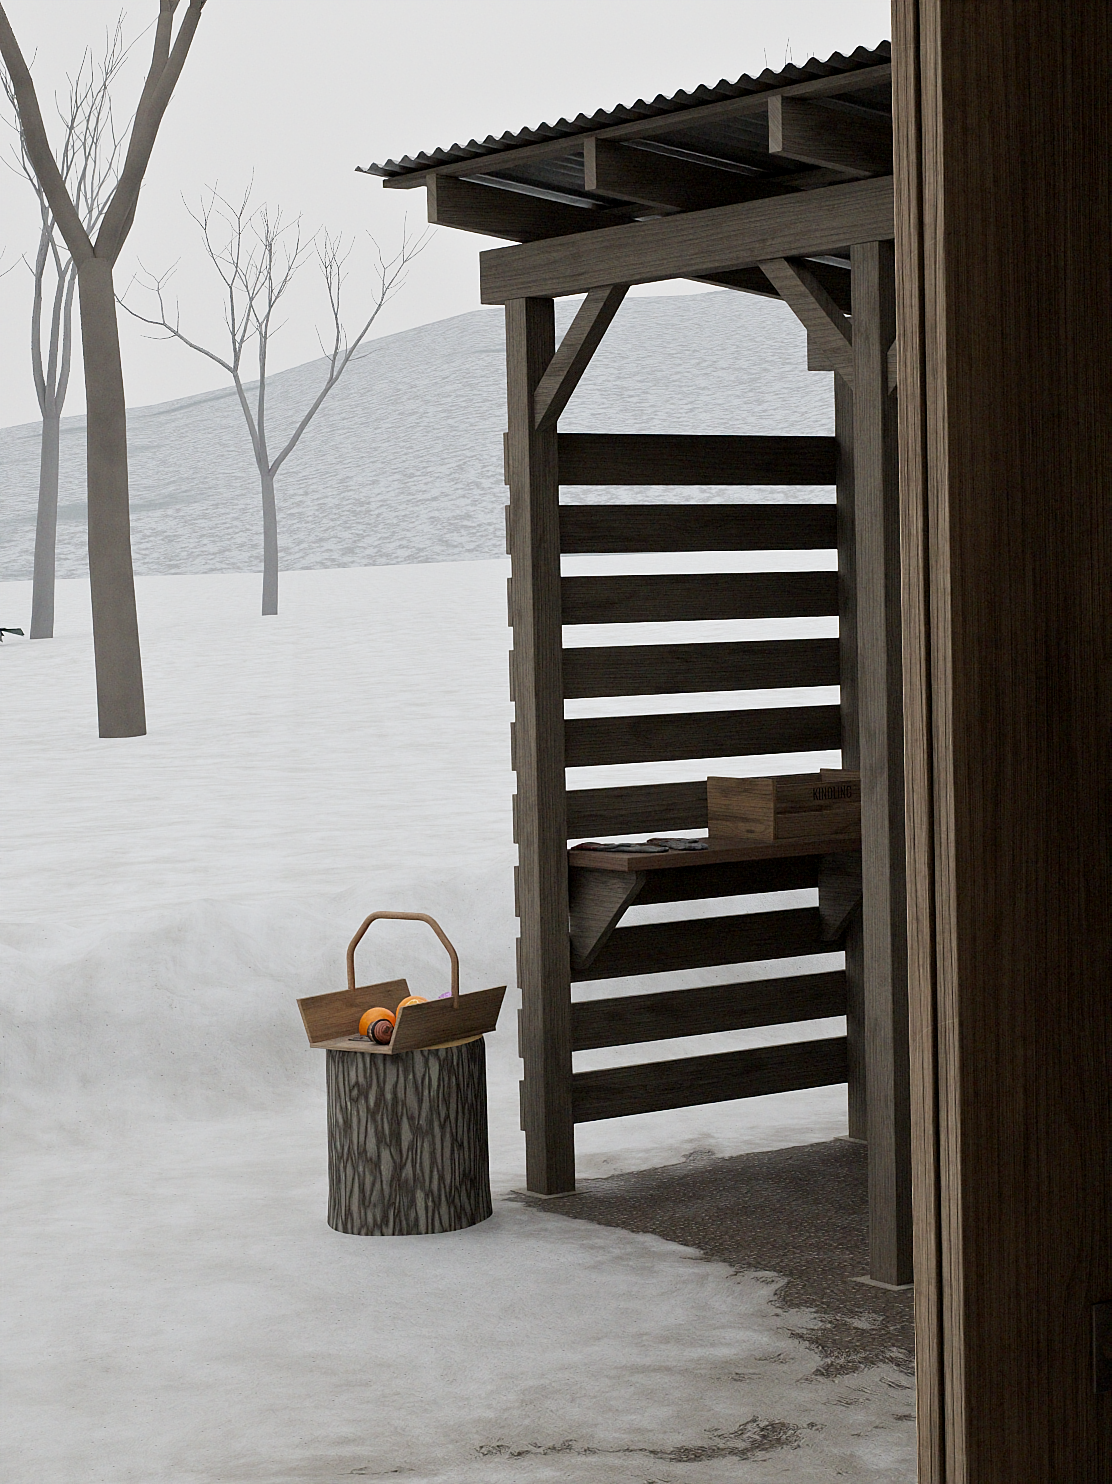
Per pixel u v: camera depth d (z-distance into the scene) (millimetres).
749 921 8443
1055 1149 1842
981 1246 1808
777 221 7004
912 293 1793
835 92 6541
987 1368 1814
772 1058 8505
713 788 8274
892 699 6779
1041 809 1828
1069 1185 1850
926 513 1796
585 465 8074
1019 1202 1825
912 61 1783
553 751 7921
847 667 8580
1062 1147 1845
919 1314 1831
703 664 8325
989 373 1794
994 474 1798
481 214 7776
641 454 8182
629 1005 8207
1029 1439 1836
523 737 7932
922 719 1804
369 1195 7512
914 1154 1828
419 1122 7506
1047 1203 1839
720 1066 8396
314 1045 7573
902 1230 6838
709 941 8362
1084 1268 1859
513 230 7835
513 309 7875
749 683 8421
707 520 8320
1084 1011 1853
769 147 6619
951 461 1778
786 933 8523
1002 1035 1814
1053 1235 1843
